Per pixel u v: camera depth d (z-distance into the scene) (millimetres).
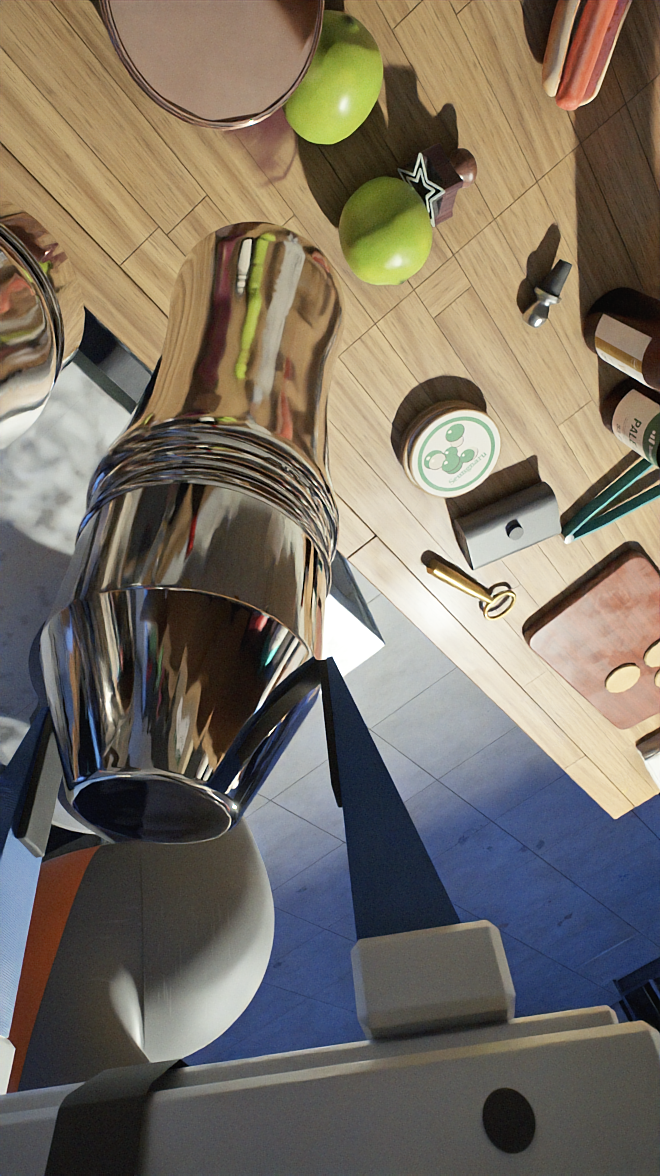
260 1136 85
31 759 149
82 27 438
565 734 1002
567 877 3273
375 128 507
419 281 578
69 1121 88
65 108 460
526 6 485
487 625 834
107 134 473
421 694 2280
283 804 2450
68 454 700
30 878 140
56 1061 449
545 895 3328
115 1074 100
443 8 474
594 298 622
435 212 515
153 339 556
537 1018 99
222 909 554
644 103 538
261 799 2406
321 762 2364
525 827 2920
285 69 376
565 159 549
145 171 490
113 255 516
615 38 481
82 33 440
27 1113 92
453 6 475
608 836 3132
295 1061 100
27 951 507
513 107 519
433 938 103
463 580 765
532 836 2977
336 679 151
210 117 380
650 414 627
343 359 602
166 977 514
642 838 3219
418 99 502
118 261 519
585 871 3279
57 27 436
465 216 556
